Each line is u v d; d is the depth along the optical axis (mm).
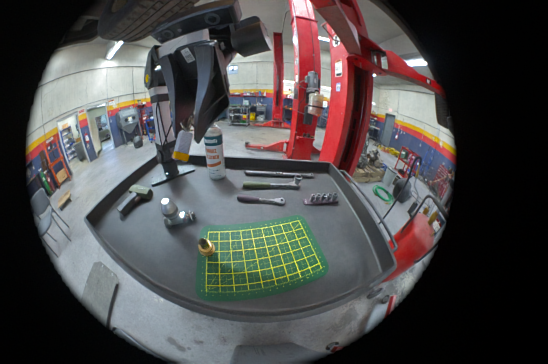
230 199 352
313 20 936
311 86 1493
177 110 144
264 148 2752
